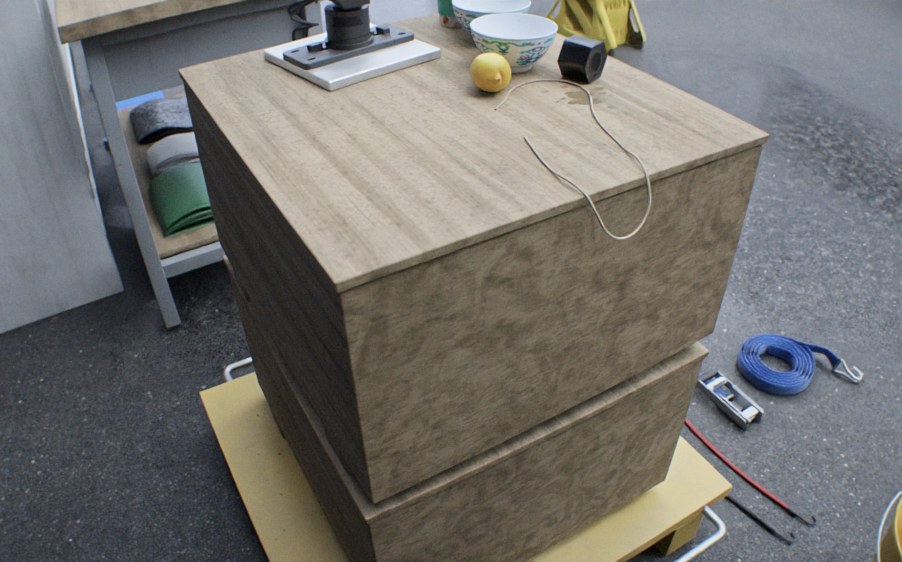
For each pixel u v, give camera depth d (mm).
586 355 854
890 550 1008
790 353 1675
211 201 1125
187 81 959
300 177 723
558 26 3631
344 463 850
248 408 1419
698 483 1260
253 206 806
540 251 702
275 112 857
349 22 945
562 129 808
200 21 1421
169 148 2053
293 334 849
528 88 907
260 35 1539
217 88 930
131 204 1561
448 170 730
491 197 687
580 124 819
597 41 903
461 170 730
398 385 698
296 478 1281
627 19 3533
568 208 685
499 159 749
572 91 900
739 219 880
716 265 910
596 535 1181
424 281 639
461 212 665
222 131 820
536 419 873
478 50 1026
